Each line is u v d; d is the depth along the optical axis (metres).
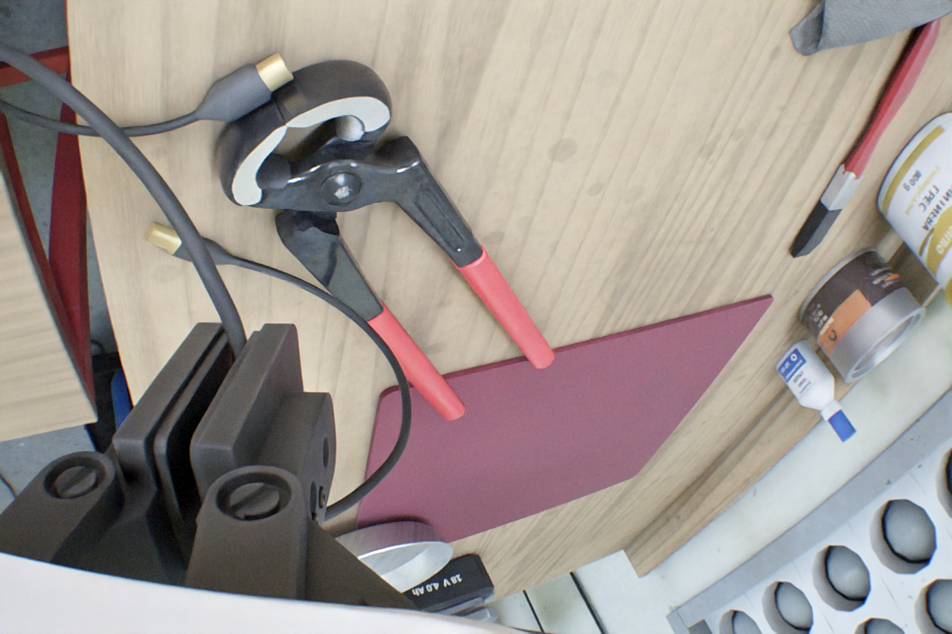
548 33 0.233
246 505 0.075
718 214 0.378
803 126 0.345
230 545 0.067
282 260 0.266
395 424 0.398
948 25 0.326
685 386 0.562
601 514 0.806
